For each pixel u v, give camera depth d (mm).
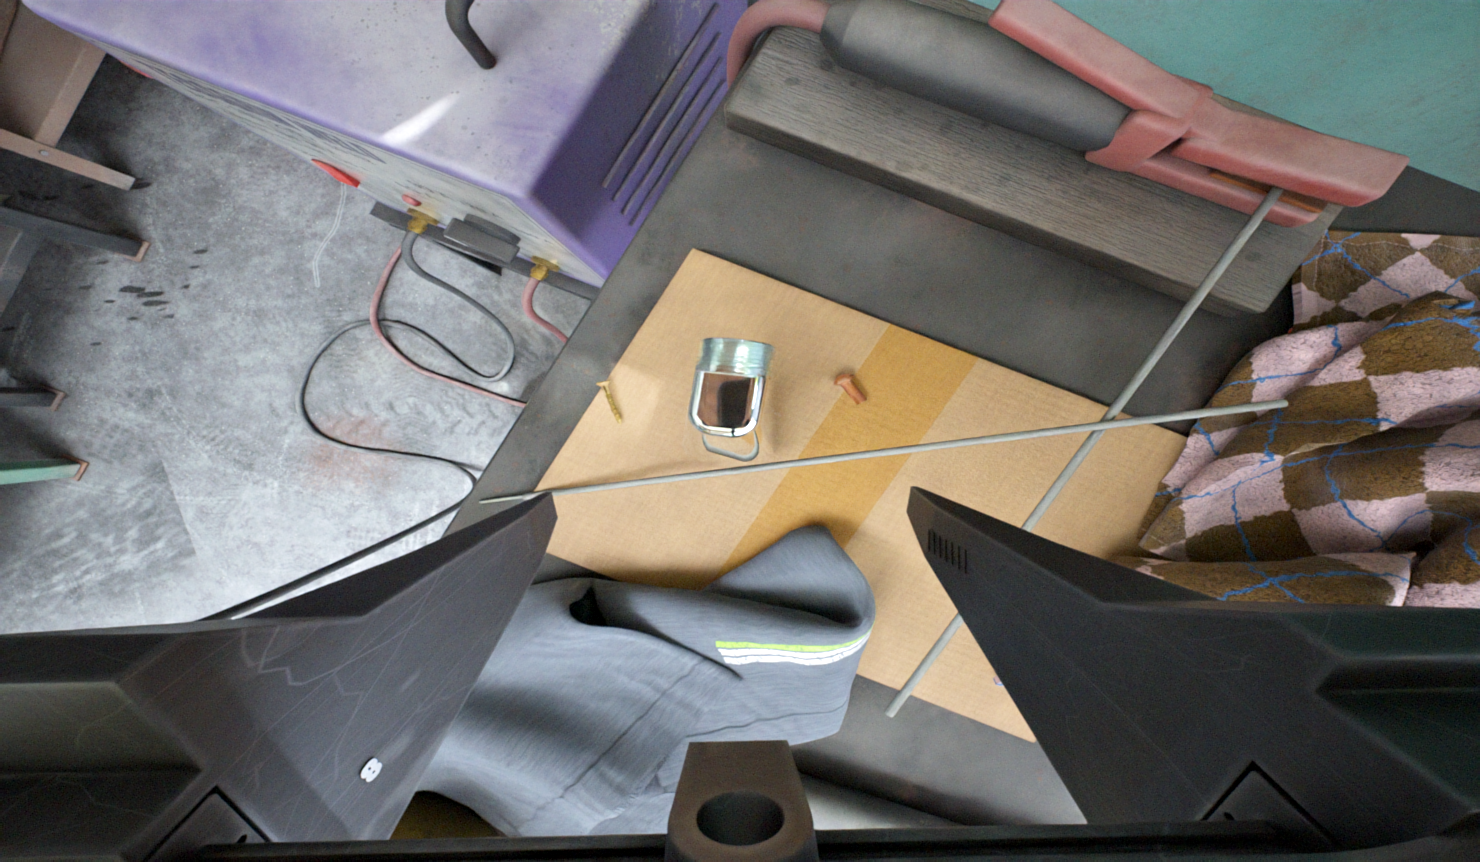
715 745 51
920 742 262
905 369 246
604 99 344
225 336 1021
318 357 1017
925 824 248
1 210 822
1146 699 64
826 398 248
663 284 252
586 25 323
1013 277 246
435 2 326
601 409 252
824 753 264
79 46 857
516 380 1006
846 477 250
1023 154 226
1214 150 191
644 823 247
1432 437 191
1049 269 246
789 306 246
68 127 1008
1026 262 246
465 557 88
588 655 239
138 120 1002
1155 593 71
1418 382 193
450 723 86
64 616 1069
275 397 1025
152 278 1020
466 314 1002
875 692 261
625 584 247
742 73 245
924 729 261
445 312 1003
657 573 256
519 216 396
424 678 80
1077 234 227
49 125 874
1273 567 189
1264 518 228
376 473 1027
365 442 1024
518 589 106
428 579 79
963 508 107
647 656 238
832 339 247
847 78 227
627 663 240
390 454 1012
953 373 246
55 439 1046
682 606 233
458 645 87
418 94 329
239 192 1003
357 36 329
